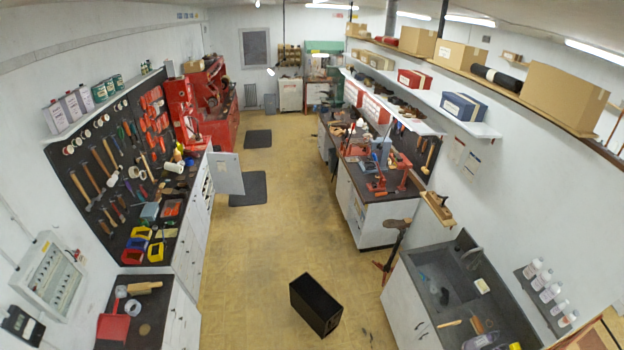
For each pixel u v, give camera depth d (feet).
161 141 8.540
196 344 5.995
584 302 2.566
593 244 2.535
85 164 4.349
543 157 3.520
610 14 1.708
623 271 1.955
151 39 7.564
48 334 2.638
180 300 5.611
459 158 5.998
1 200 2.156
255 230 10.307
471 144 5.499
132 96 6.437
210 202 10.951
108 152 5.207
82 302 3.750
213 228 10.296
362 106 11.280
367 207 8.587
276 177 13.370
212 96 12.806
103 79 5.005
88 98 4.003
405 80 6.881
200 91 12.301
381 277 8.555
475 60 5.053
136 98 6.694
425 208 7.866
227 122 13.078
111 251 5.040
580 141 2.708
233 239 9.865
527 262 3.938
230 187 11.298
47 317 2.736
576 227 2.878
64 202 3.707
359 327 7.071
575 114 2.583
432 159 7.154
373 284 8.330
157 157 8.274
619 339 4.754
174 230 6.499
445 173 6.680
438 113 6.671
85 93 3.886
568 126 2.727
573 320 2.713
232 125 14.793
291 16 17.131
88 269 4.172
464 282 5.352
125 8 5.520
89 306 3.933
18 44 2.266
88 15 3.978
